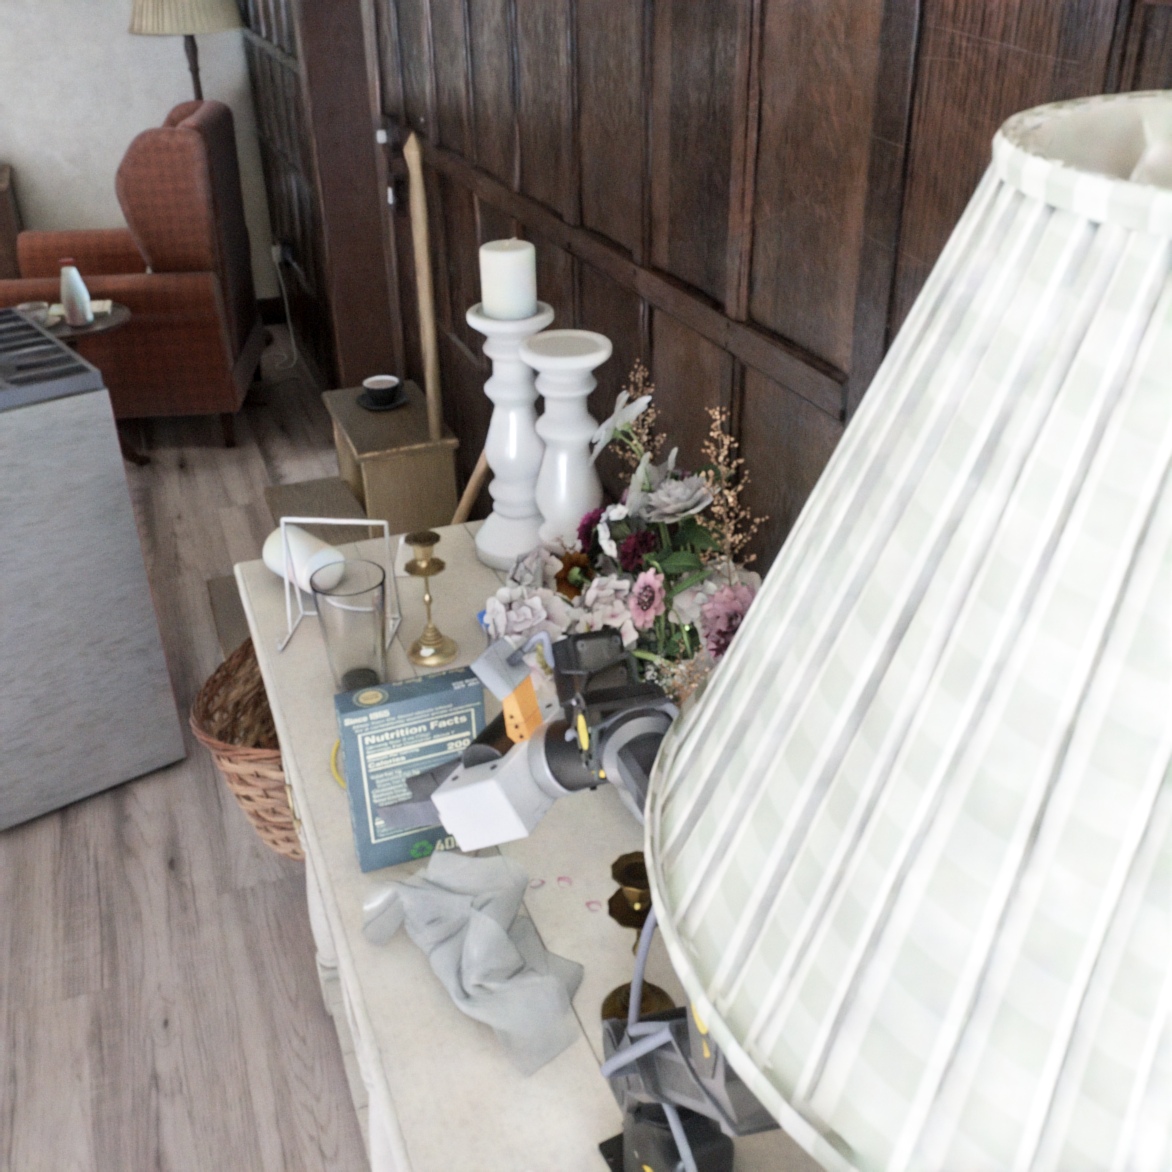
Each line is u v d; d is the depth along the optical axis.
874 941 0.363
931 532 0.355
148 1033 2.141
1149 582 0.306
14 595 2.415
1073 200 0.325
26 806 2.602
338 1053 2.098
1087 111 0.433
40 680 2.515
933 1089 0.343
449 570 1.761
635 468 1.791
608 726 0.816
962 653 0.341
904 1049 0.349
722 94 1.355
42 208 5.174
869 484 0.401
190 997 2.210
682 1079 0.732
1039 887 0.324
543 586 1.266
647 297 1.629
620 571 1.303
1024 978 0.326
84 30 4.940
